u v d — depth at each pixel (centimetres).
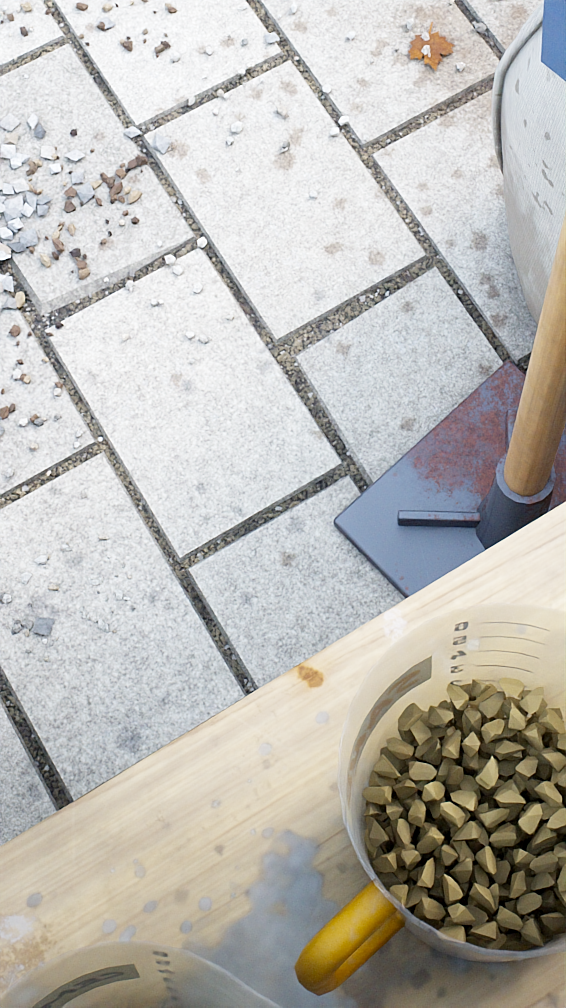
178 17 172.5
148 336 157.6
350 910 64.6
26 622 146.0
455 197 163.8
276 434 153.5
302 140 166.3
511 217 149.1
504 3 172.8
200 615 147.1
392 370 156.3
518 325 158.0
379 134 166.5
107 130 166.9
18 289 160.3
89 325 158.1
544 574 82.7
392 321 158.3
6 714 143.2
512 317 158.4
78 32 171.8
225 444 153.1
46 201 163.2
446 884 71.6
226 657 145.5
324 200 163.5
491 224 162.5
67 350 157.1
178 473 152.0
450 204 163.4
